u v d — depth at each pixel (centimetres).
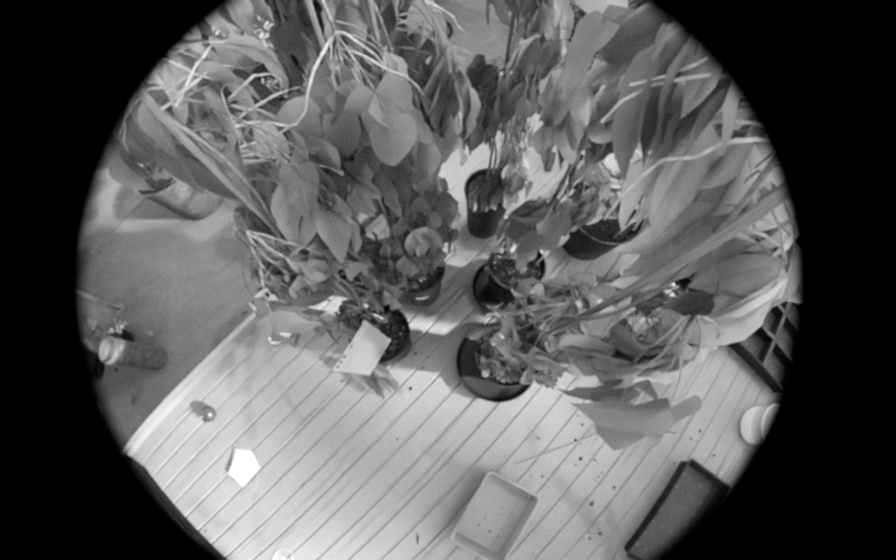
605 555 78.2
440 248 65.0
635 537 77.3
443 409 94.8
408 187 45.4
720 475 82.9
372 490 87.7
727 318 18.0
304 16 36.0
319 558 81.0
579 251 103.3
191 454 91.6
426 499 86.4
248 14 27.4
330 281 36.6
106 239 211.9
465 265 110.8
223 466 90.4
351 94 22.0
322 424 94.4
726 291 19.8
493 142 71.9
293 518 85.1
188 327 184.7
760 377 92.3
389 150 26.6
